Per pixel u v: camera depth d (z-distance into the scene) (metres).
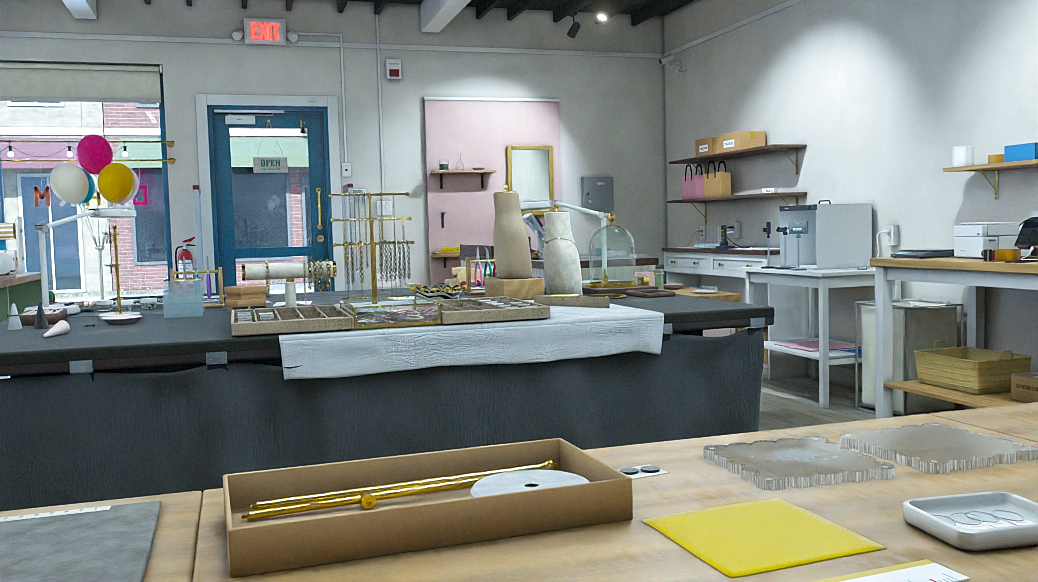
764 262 6.303
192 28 7.129
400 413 1.961
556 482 0.673
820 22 6.133
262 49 7.294
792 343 5.930
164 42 7.074
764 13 6.752
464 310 1.997
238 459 1.852
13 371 1.716
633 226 8.346
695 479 0.735
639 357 2.125
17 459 1.744
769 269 5.784
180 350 1.803
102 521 0.648
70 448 1.756
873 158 5.688
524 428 2.045
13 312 2.143
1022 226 4.261
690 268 7.334
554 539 0.603
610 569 0.547
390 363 1.926
